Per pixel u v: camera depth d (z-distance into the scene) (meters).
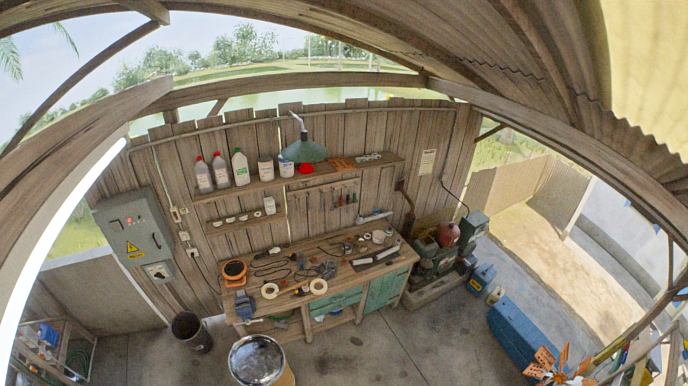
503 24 0.545
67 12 0.550
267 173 1.539
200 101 1.270
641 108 0.313
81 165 0.323
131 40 0.853
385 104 1.778
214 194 1.435
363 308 2.190
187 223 1.620
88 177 0.365
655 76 0.159
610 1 0.123
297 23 1.391
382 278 1.985
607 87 0.409
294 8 1.101
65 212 0.268
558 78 0.562
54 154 0.228
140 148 1.176
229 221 1.659
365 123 1.806
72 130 0.282
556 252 3.099
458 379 1.779
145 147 1.207
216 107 1.392
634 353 0.761
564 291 2.427
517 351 1.772
